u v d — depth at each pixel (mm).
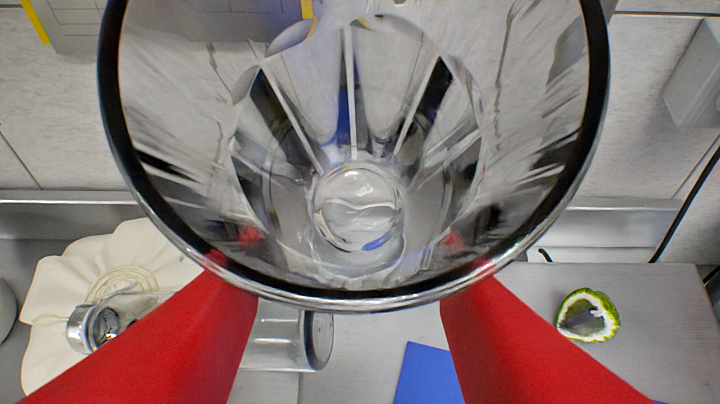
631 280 542
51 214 626
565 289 536
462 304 100
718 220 667
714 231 686
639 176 600
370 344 501
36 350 504
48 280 540
